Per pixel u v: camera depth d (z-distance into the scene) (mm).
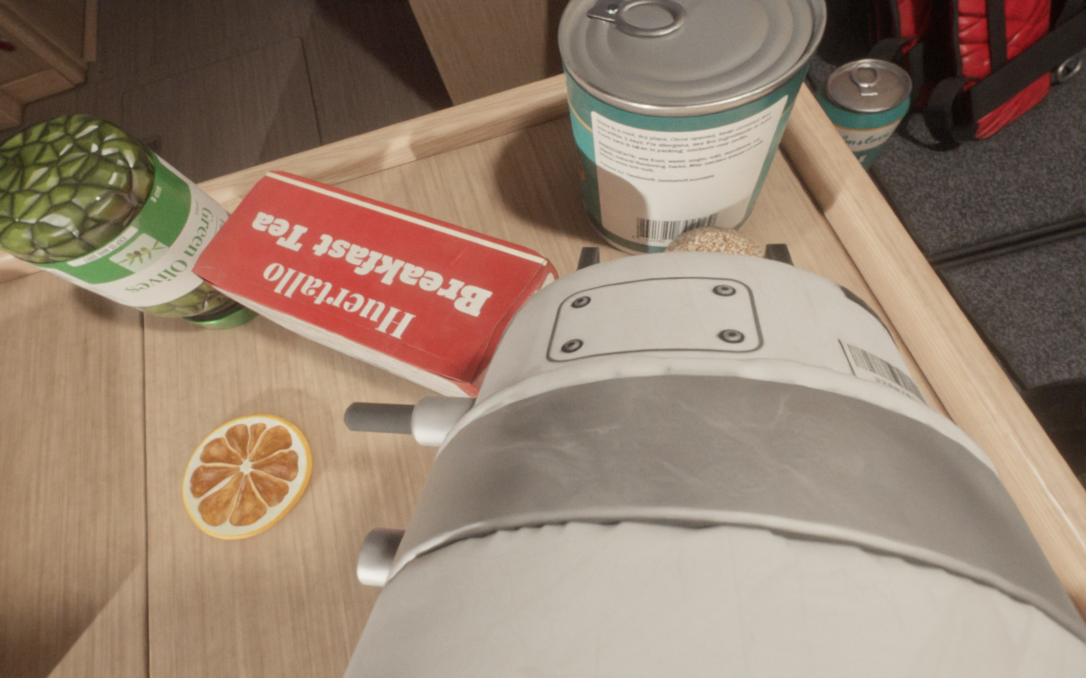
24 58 1479
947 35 529
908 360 252
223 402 305
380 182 342
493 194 324
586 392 65
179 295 267
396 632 53
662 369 64
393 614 56
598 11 210
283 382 303
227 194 339
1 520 303
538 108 326
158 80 1528
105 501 296
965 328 236
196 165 1383
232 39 1534
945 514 51
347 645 249
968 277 520
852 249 271
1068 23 513
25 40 1432
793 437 55
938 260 540
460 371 205
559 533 51
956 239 538
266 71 1462
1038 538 215
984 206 538
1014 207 533
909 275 248
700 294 96
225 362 314
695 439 55
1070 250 510
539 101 323
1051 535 208
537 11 992
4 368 340
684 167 215
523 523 54
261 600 263
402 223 233
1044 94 553
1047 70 531
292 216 244
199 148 1403
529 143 333
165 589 273
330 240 236
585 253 142
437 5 940
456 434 79
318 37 1475
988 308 506
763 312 91
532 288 212
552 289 114
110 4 1695
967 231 536
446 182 333
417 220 232
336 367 301
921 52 528
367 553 87
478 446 69
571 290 109
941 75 560
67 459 309
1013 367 480
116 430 310
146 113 1486
